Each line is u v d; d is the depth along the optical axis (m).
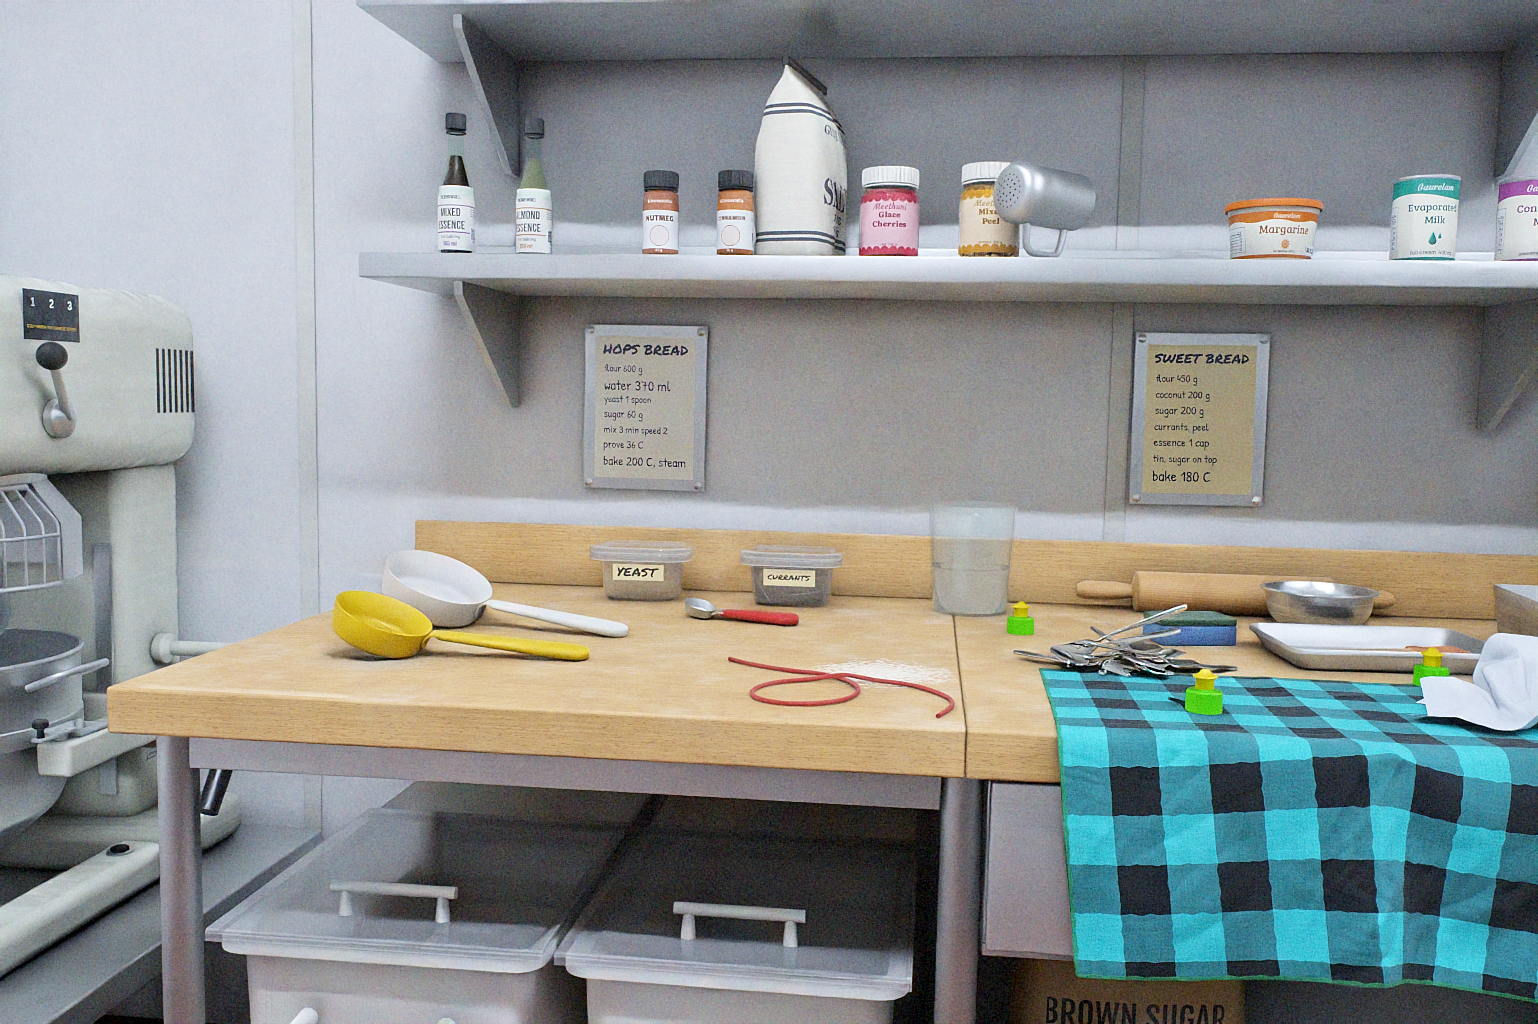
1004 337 1.813
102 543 1.771
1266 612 1.703
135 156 1.937
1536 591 1.528
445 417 1.918
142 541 1.808
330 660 1.318
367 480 1.941
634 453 1.880
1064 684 1.270
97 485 1.764
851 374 1.842
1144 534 1.815
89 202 1.952
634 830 1.591
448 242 1.676
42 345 1.485
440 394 1.916
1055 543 1.781
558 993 1.329
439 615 1.487
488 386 1.906
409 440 1.928
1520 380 1.626
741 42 1.730
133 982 1.500
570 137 1.859
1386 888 1.010
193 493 1.975
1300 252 1.540
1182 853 1.055
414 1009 1.232
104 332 1.649
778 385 1.856
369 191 1.900
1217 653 1.453
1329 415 1.771
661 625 1.559
